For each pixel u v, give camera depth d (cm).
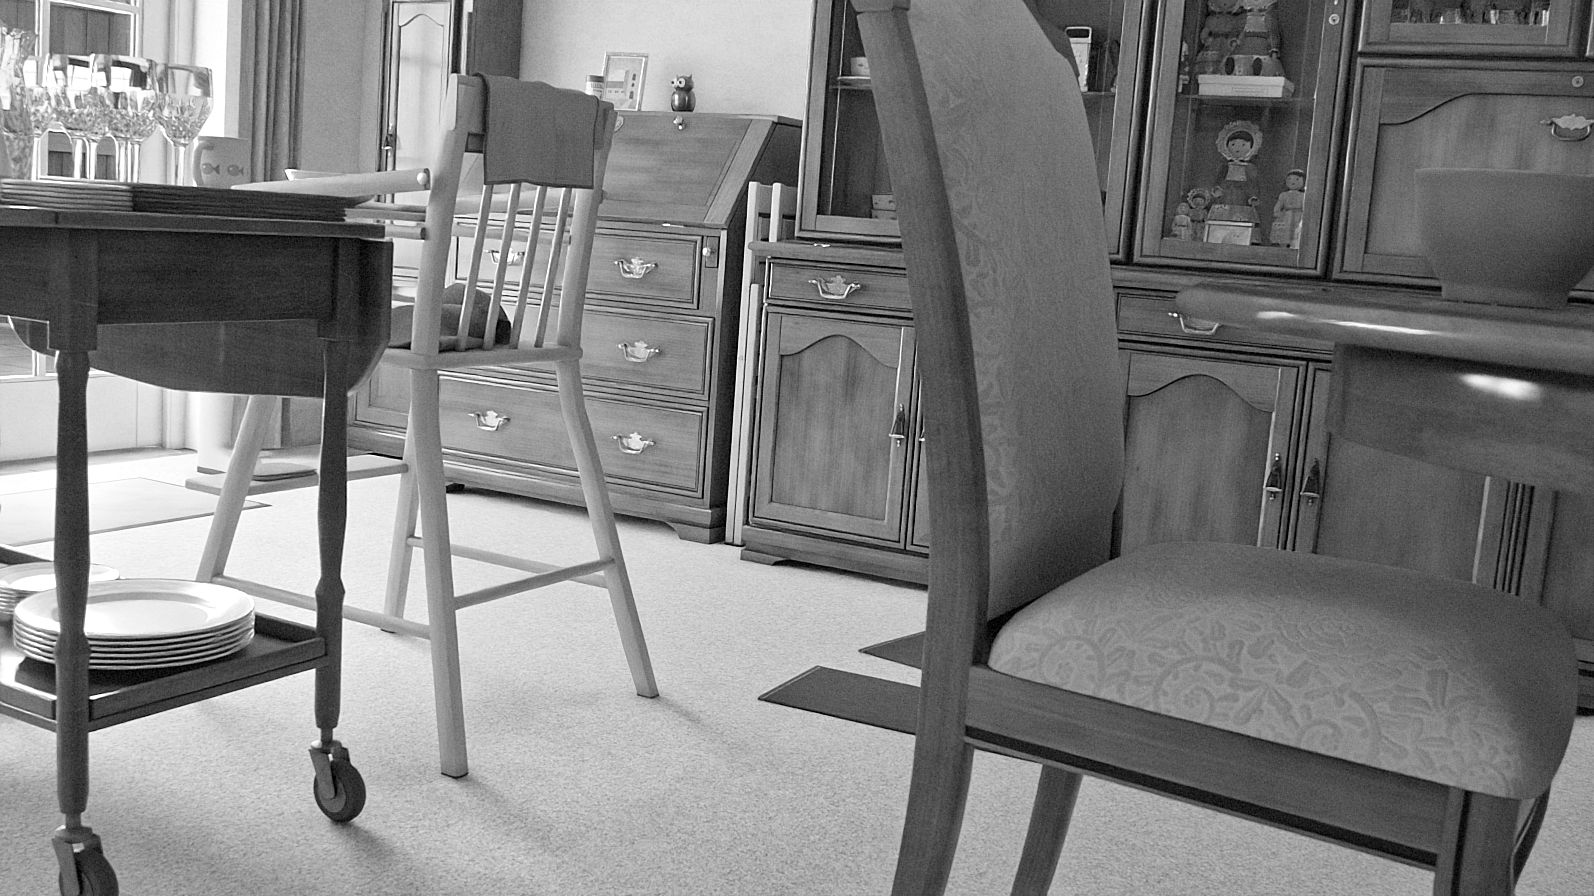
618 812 199.1
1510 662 111.1
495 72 431.9
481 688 246.2
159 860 174.0
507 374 396.0
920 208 120.2
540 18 438.4
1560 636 127.9
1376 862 199.8
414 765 210.2
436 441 212.1
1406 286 292.8
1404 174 288.6
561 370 241.2
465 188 399.3
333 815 188.2
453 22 421.2
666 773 214.5
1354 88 291.0
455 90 204.1
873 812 205.6
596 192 235.8
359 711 230.7
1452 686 105.4
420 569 323.0
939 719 125.3
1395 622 114.8
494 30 429.1
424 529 210.8
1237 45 318.9
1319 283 296.7
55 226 144.3
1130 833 204.4
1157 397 304.5
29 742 207.1
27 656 175.9
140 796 191.9
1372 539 287.0
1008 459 124.4
